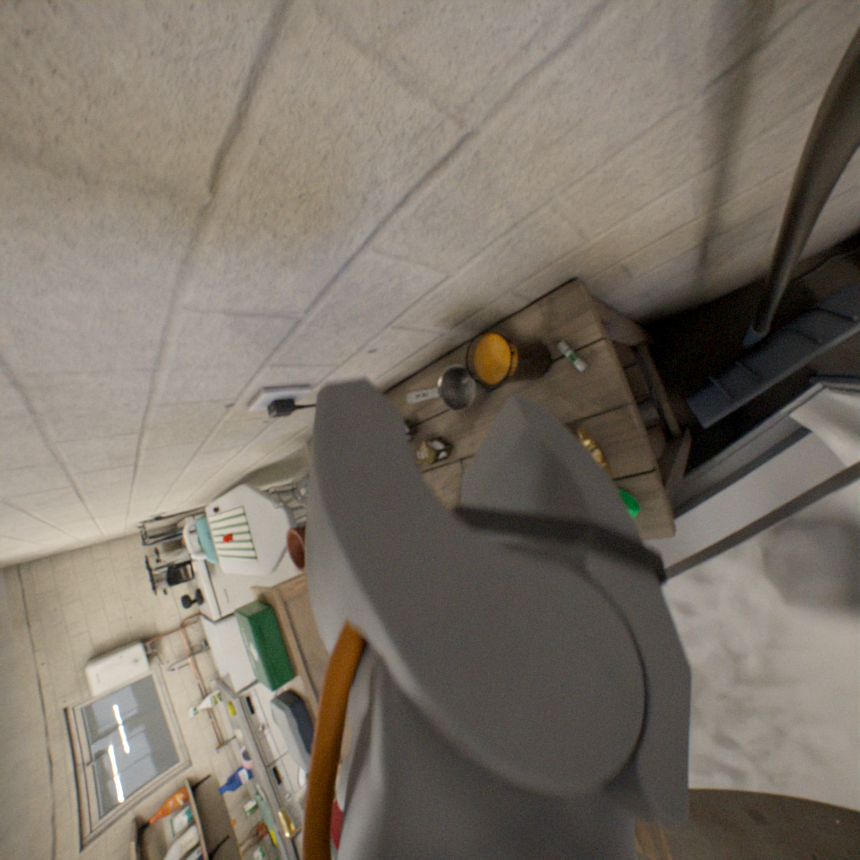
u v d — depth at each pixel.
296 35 0.125
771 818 0.948
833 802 0.346
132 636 2.322
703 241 0.488
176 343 0.322
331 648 0.105
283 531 1.081
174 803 2.061
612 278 0.540
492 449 0.149
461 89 0.173
